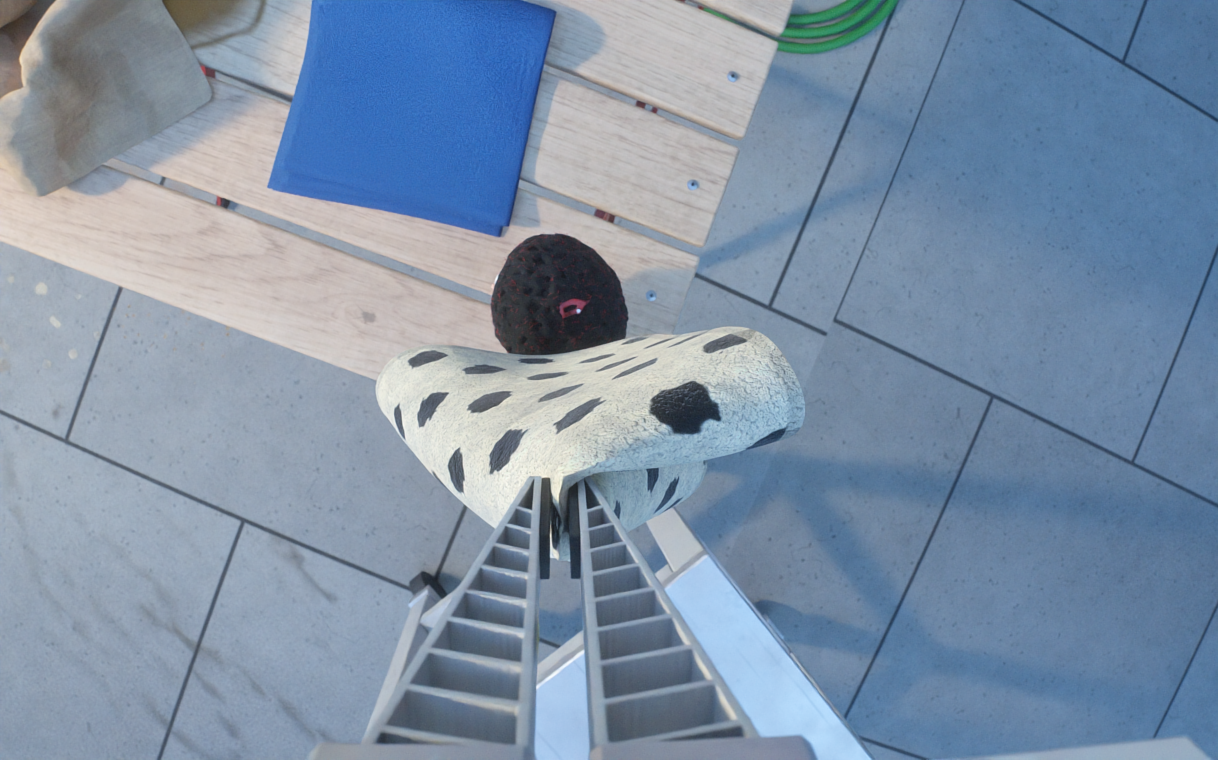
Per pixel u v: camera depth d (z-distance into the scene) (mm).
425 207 532
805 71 1266
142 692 1258
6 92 476
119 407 1220
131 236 520
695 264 553
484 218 531
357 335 538
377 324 539
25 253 1188
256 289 530
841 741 663
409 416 314
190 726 1269
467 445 261
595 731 106
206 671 1264
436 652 124
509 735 113
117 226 519
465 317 543
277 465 1248
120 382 1217
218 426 1236
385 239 535
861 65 1272
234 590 1258
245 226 526
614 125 541
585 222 545
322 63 514
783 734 658
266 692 1275
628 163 544
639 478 261
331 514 1261
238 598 1259
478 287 543
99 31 483
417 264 538
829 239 1290
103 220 518
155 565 1244
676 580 639
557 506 187
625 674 123
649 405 204
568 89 536
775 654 651
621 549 164
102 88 493
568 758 644
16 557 1224
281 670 1274
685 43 540
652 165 545
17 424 1208
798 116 1271
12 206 511
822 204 1285
